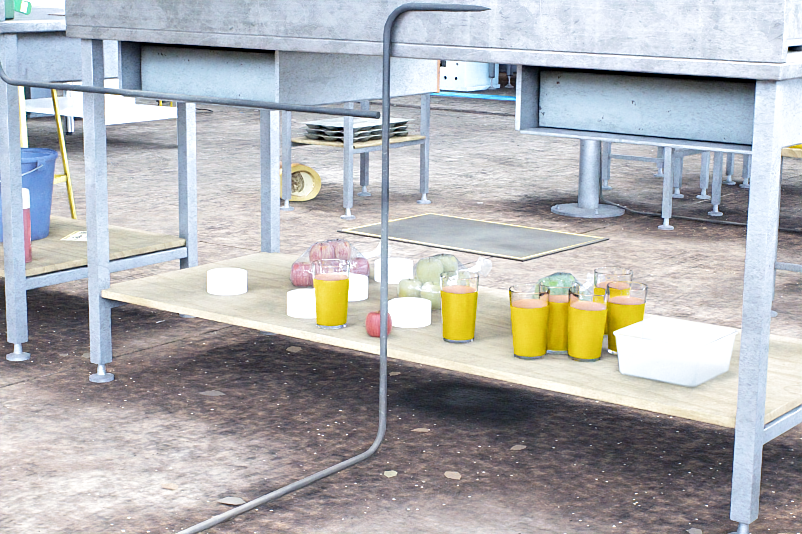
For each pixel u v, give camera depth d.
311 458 3.295
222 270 3.854
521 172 7.780
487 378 3.943
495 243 5.784
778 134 2.685
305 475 3.186
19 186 3.987
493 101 11.666
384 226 3.167
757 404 2.769
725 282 5.164
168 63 3.726
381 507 3.006
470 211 6.555
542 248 5.695
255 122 9.973
